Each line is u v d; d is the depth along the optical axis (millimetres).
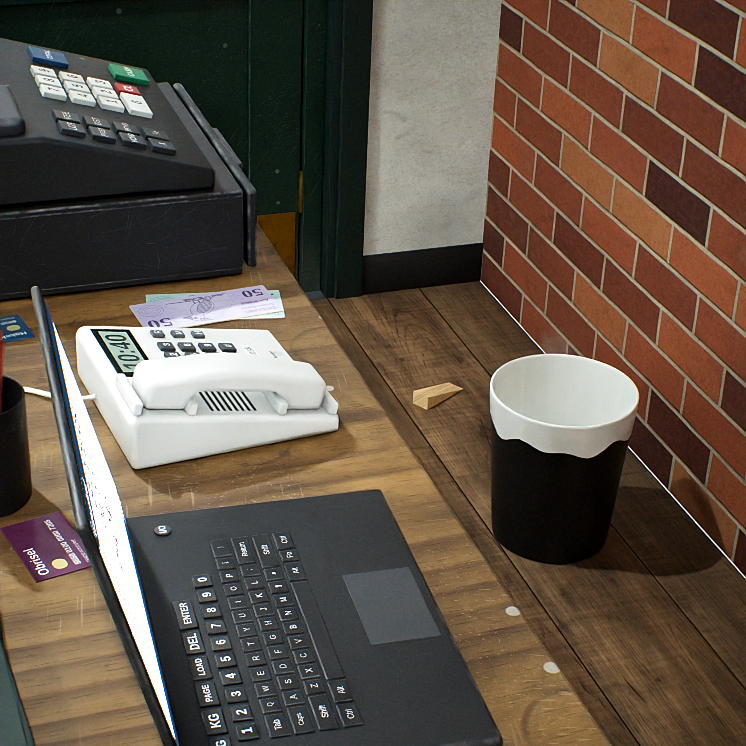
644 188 3103
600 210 3291
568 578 2905
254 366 1483
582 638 2757
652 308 3134
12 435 1362
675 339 3063
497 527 2980
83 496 1009
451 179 3796
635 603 2848
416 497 1443
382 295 3860
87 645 1246
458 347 3648
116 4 3414
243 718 1152
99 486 1163
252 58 3557
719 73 2796
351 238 3766
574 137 3362
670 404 3114
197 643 1222
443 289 3901
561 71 3380
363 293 3856
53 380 1121
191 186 1748
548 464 2822
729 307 2863
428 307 3815
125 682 1211
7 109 1687
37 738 1155
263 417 1487
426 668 1211
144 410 1444
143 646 1075
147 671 1045
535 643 1271
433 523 1409
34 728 1164
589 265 3371
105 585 995
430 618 1263
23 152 1669
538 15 3451
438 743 1140
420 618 1262
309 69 3591
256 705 1167
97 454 1256
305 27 3554
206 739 1135
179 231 1760
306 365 1530
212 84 3568
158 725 1060
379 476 1471
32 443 1495
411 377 3520
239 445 1487
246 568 1308
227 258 1795
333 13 3505
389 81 3625
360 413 1566
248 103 3611
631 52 3084
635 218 3153
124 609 1023
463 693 1188
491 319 3774
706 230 2904
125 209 1727
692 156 2918
